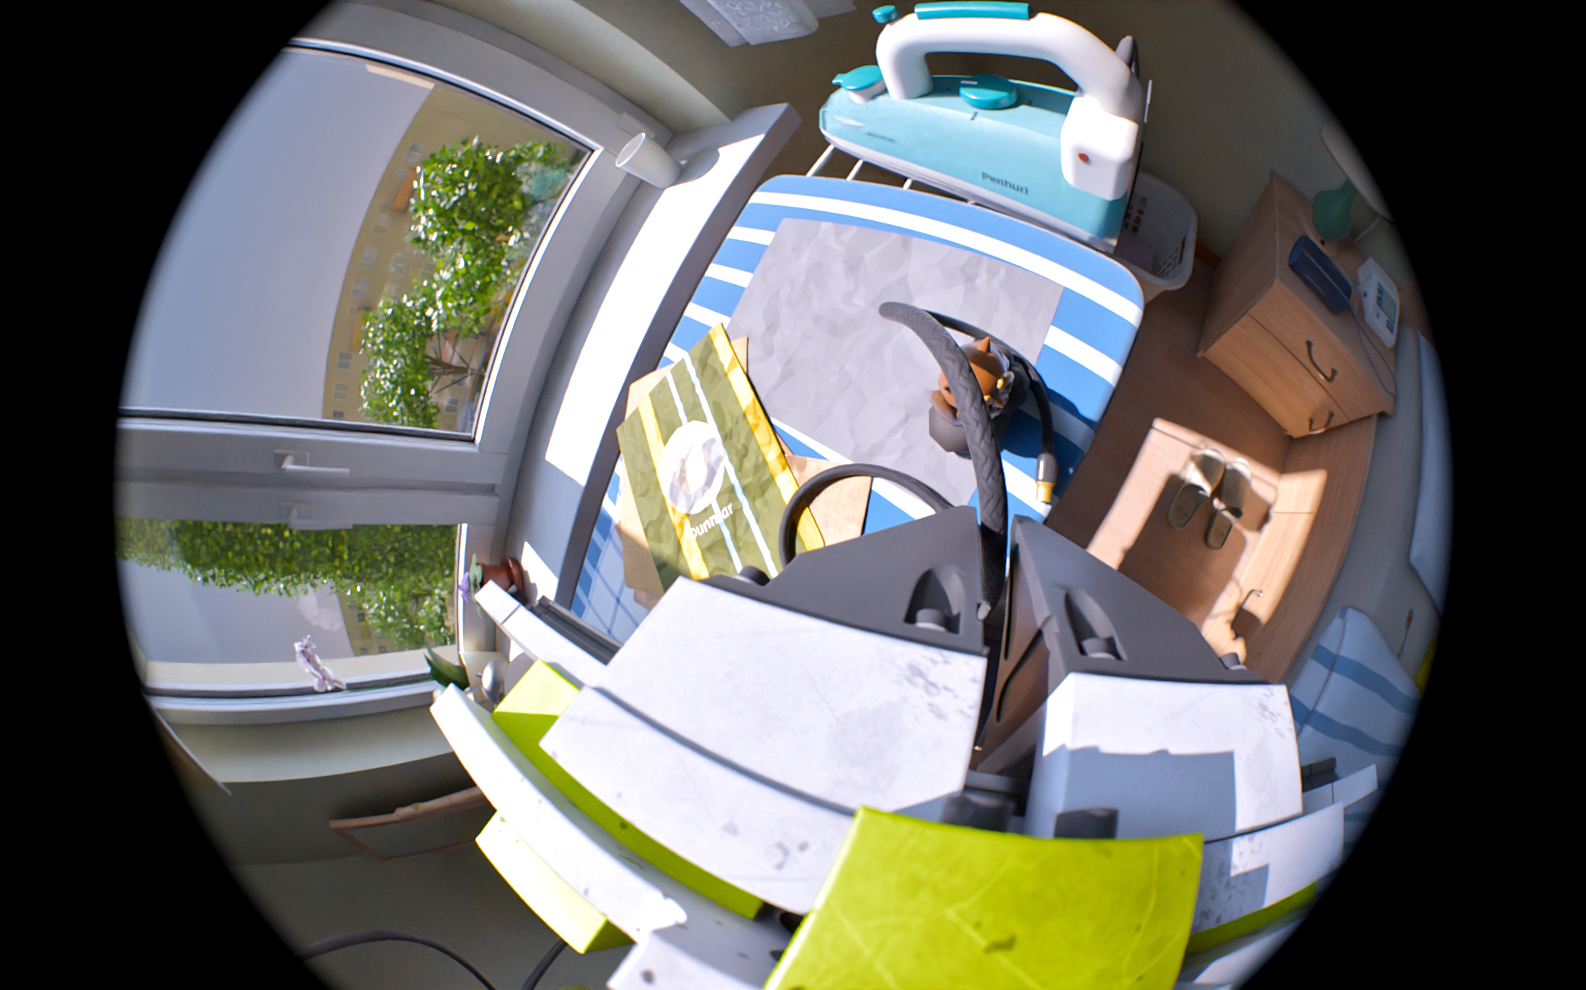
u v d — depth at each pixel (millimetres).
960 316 207
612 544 386
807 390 265
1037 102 114
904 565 62
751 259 298
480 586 562
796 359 270
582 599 427
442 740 592
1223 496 547
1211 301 513
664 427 341
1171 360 642
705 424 311
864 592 53
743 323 298
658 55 236
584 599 425
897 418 230
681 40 232
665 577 331
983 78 122
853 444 246
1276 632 284
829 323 256
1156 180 411
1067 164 119
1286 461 403
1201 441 602
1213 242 429
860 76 165
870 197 237
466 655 629
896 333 230
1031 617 54
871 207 237
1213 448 560
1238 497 492
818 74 373
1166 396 662
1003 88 117
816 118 442
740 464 289
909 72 135
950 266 208
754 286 294
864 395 242
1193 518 618
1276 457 432
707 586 51
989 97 124
